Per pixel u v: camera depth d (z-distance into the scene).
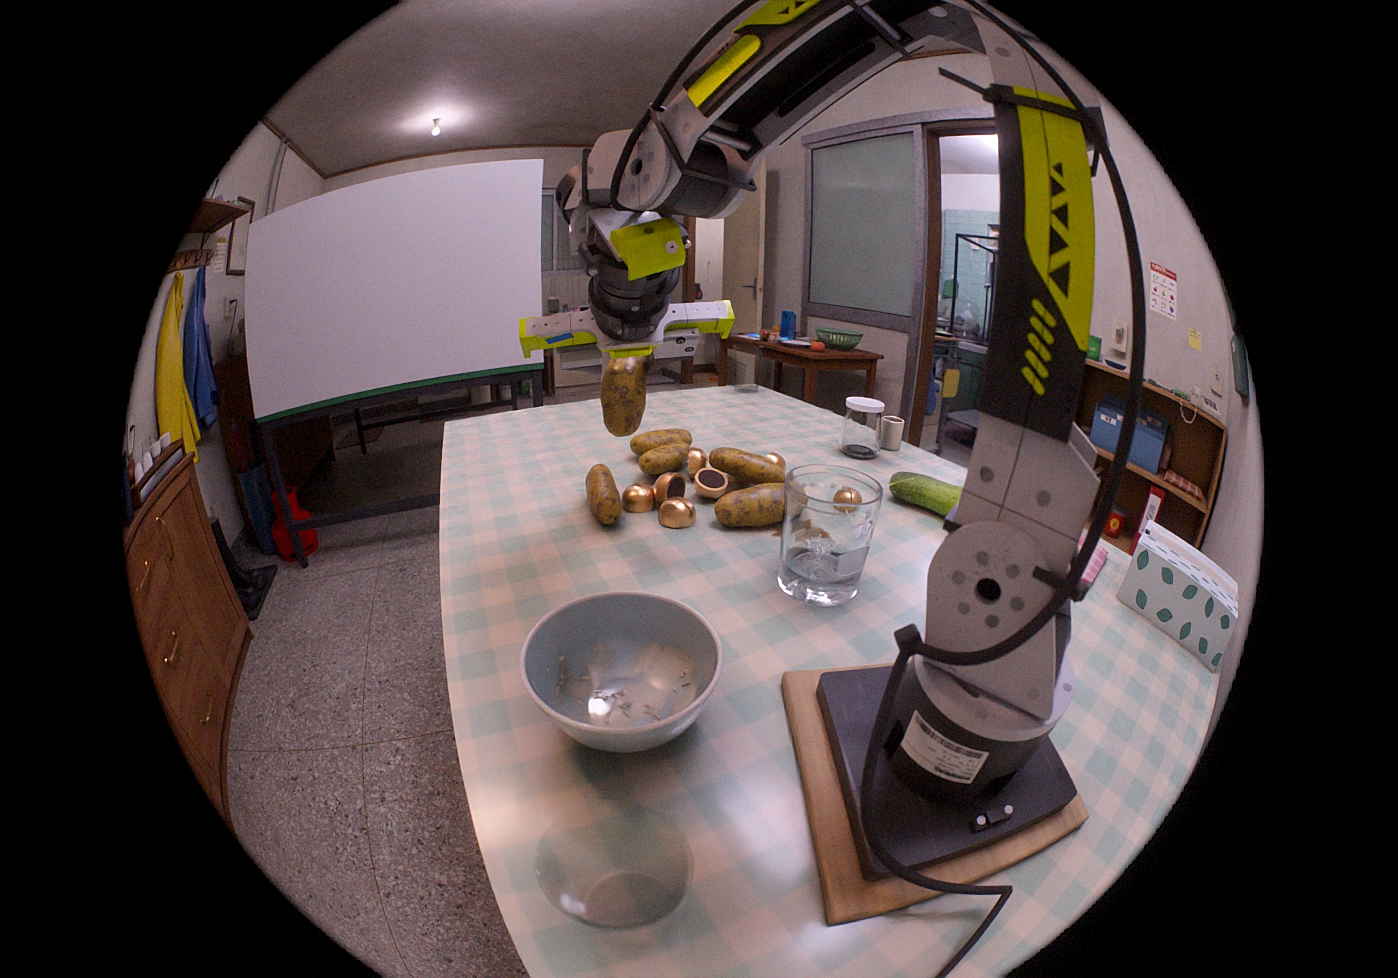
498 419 0.876
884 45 0.141
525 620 0.353
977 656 0.149
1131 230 0.072
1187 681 0.205
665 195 0.230
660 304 0.342
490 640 0.328
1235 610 0.171
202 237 0.770
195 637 0.665
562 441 0.751
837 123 2.147
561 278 4.235
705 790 0.225
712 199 0.249
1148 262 0.912
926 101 1.557
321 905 0.367
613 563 0.434
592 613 0.298
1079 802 0.157
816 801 0.205
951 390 2.567
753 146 0.226
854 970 0.113
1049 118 0.077
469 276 1.479
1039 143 0.086
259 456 1.505
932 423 2.723
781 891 0.165
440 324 1.503
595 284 0.321
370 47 0.844
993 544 0.151
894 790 0.192
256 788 0.584
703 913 0.155
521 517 0.511
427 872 0.617
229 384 1.368
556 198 0.306
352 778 0.779
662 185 0.222
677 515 0.492
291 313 1.176
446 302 1.480
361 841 0.623
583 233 0.309
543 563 0.429
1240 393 0.367
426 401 3.706
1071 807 0.156
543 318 0.365
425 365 1.537
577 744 0.250
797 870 0.175
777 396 1.070
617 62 1.953
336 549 1.729
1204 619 0.223
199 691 0.582
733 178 0.250
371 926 0.406
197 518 0.829
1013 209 0.108
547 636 0.273
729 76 0.163
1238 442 0.446
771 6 0.124
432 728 0.997
